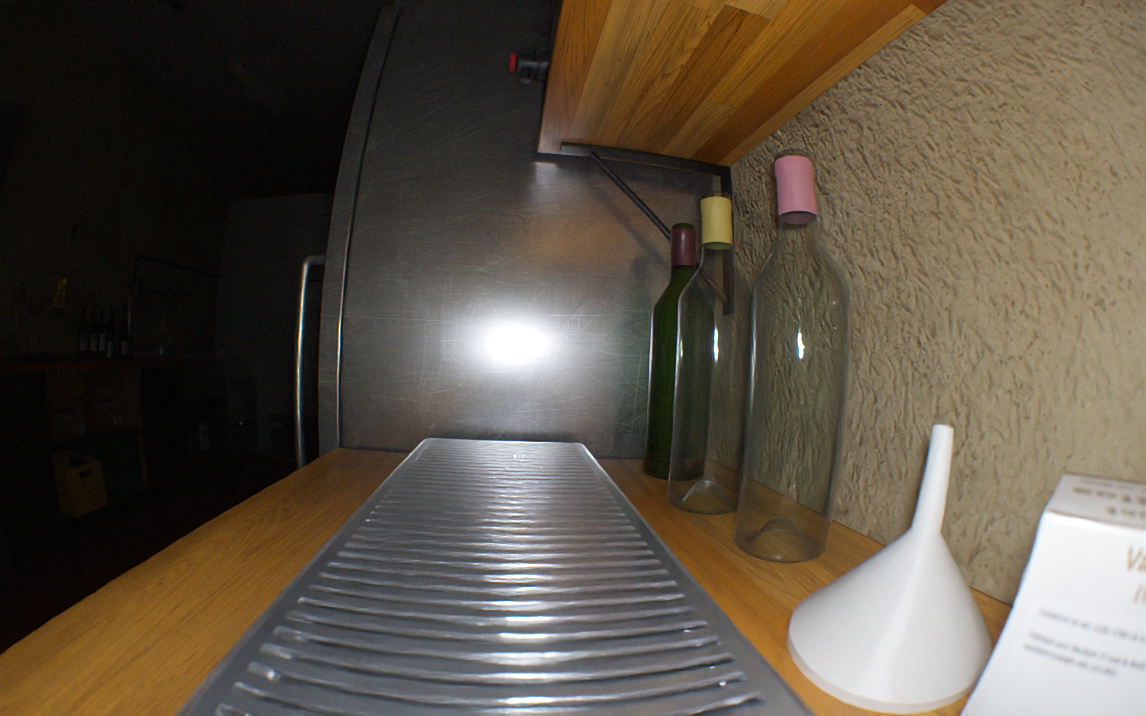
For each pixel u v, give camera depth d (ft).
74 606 0.273
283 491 1.091
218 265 10.217
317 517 0.959
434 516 0.869
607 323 1.909
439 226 1.808
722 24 0.878
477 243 1.831
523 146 1.852
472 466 1.323
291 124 8.994
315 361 10.624
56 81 2.430
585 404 1.899
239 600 0.524
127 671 0.240
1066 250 0.389
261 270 10.542
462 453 1.481
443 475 1.190
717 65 1.070
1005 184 0.518
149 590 0.434
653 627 0.502
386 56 1.779
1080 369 0.369
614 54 1.081
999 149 0.512
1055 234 0.411
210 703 0.223
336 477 1.309
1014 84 0.412
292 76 7.170
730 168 1.809
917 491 0.779
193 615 0.432
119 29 3.247
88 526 3.709
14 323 2.898
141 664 0.270
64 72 2.538
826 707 0.370
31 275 3.256
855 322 1.061
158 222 7.150
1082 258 0.351
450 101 1.803
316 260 1.784
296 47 6.190
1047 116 0.356
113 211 5.435
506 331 1.852
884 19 0.662
